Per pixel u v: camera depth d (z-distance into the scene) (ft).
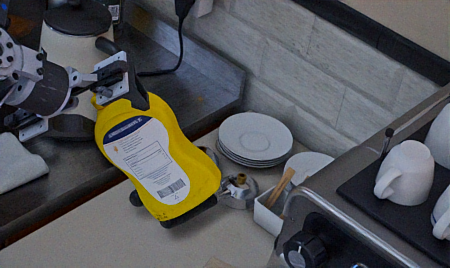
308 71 5.271
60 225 4.689
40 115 2.937
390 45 4.724
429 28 4.538
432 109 3.653
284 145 5.334
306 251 3.091
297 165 5.197
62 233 4.645
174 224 4.648
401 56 4.704
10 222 4.548
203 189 3.217
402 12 4.615
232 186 4.947
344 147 5.314
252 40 5.503
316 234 3.200
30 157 4.836
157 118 3.119
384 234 3.014
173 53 5.987
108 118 3.099
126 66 2.823
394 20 4.672
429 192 3.152
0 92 2.758
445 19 4.448
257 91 5.664
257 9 5.359
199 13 5.506
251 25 5.466
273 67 5.468
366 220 3.056
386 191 3.107
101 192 5.062
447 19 4.440
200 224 4.846
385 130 3.517
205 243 4.737
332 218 3.115
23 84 2.744
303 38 5.190
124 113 3.093
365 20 4.786
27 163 4.792
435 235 2.957
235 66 5.633
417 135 3.461
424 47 4.607
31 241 4.570
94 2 5.004
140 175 3.214
